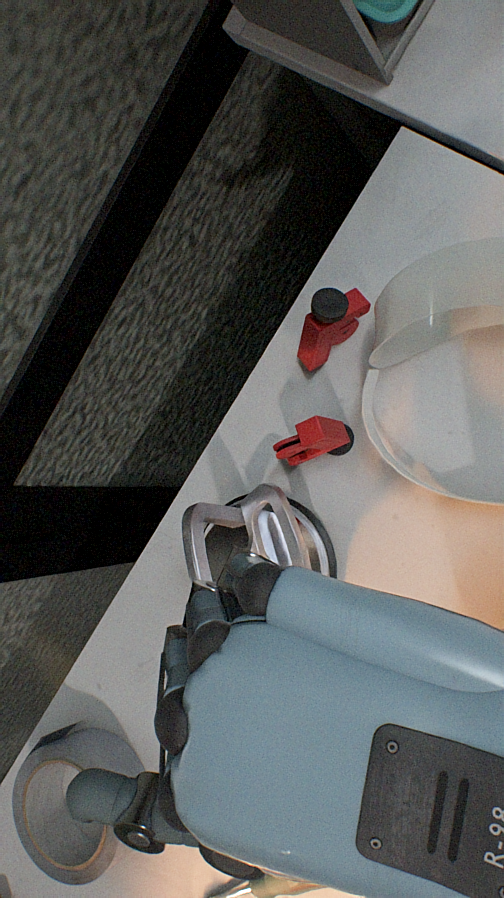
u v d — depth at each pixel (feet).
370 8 1.653
